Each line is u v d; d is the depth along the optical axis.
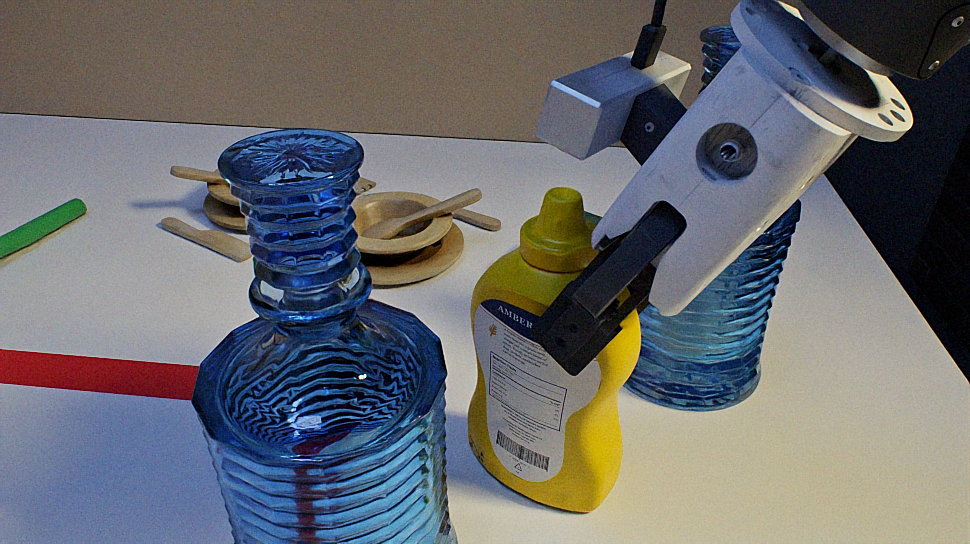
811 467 0.445
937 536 0.403
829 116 0.228
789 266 0.647
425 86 0.866
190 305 0.585
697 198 0.249
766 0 0.268
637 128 0.293
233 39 0.862
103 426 0.468
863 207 2.072
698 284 0.264
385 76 0.865
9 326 0.558
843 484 0.434
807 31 0.265
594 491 0.398
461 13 0.814
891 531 0.406
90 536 0.397
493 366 0.392
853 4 0.216
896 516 0.414
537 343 0.360
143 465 0.440
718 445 0.460
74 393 0.494
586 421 0.372
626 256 0.264
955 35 0.216
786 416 0.483
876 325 0.572
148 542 0.394
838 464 0.447
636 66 0.305
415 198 0.676
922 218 2.073
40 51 0.899
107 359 0.525
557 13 0.802
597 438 0.384
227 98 0.905
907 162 1.987
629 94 0.282
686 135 0.246
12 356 0.527
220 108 0.913
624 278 0.264
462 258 0.652
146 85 0.908
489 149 0.868
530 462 0.404
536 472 0.404
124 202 0.738
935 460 0.451
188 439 0.459
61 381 0.504
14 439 0.457
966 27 0.214
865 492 0.429
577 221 0.338
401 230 0.644
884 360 0.535
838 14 0.220
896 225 2.093
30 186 0.767
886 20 0.214
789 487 0.432
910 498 0.426
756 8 0.256
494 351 0.386
